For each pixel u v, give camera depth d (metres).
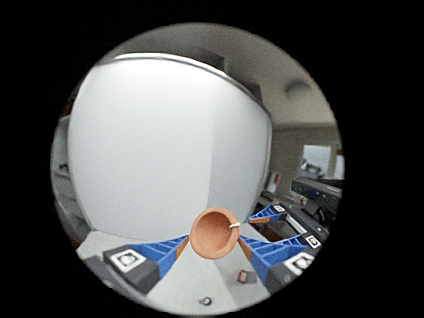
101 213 0.186
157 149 0.240
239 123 0.319
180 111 0.233
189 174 0.294
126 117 0.175
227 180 0.361
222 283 0.118
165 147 0.247
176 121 0.238
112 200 0.207
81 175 0.127
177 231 0.339
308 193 0.052
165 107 0.213
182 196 0.304
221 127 0.294
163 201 0.283
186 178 0.294
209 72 0.212
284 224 0.811
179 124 0.244
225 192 0.374
